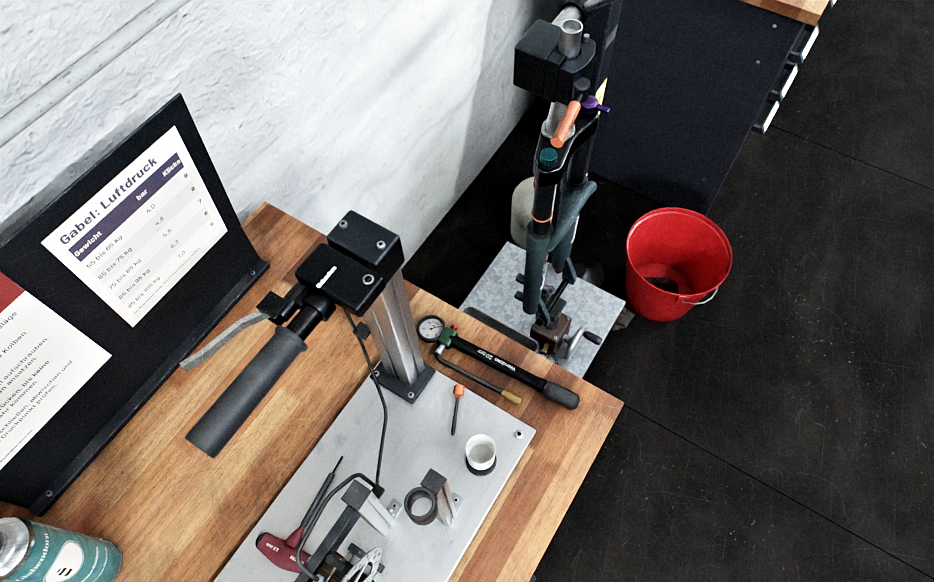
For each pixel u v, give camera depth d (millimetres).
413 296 1041
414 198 1869
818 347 1883
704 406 1801
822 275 2004
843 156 2240
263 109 1099
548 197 995
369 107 1434
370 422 925
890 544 1613
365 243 634
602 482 1703
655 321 1936
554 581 1586
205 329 1005
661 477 1706
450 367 964
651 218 1852
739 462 1722
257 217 1126
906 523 1637
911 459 1716
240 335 1012
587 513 1664
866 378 1832
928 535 1621
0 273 627
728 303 1961
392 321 751
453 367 962
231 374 979
